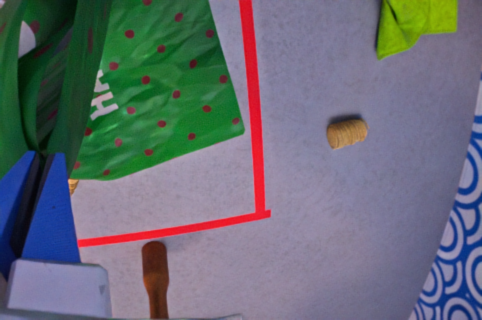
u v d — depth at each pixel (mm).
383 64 373
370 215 463
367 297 550
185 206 411
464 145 443
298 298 514
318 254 477
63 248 62
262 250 457
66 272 55
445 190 473
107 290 57
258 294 494
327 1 337
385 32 338
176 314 490
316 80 370
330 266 493
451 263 495
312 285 505
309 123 389
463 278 460
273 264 471
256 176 407
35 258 59
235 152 391
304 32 348
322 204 439
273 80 364
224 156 392
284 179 415
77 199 390
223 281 471
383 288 548
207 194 408
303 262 479
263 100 371
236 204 420
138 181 390
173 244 432
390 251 506
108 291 59
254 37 344
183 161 388
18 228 69
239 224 433
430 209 484
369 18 349
